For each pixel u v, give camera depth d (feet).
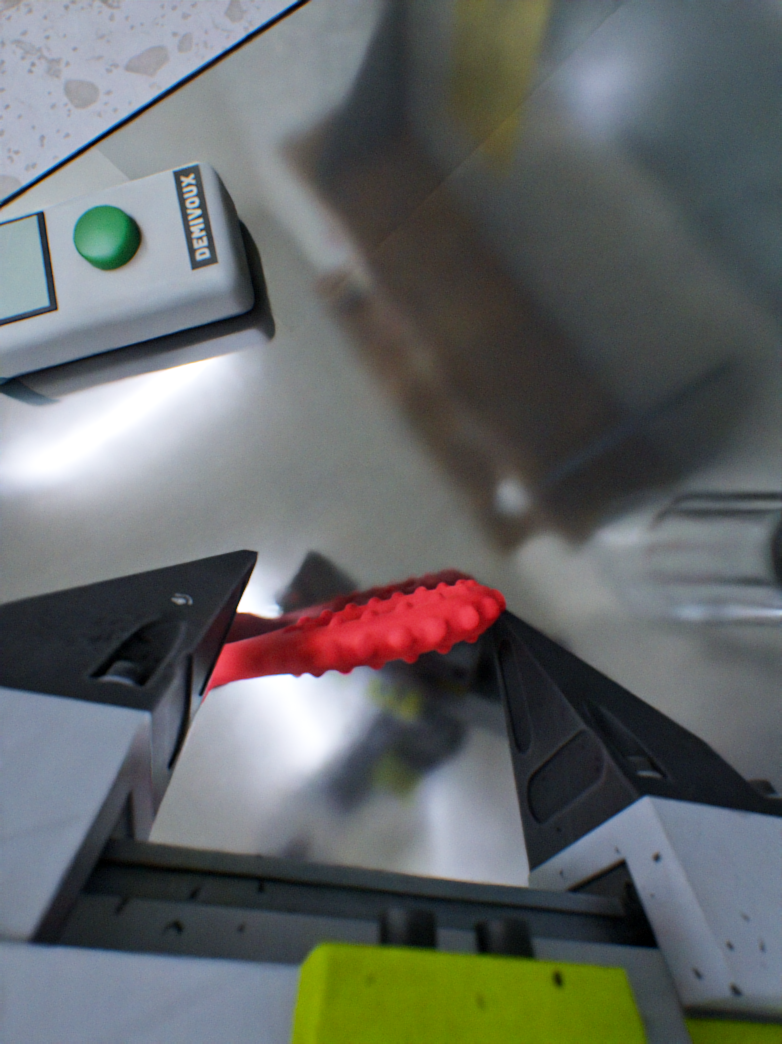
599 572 0.457
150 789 0.205
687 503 0.457
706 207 0.493
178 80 0.569
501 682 0.366
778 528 0.447
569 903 0.201
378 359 0.505
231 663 0.363
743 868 0.190
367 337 0.509
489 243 0.510
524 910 0.195
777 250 0.480
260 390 0.513
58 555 0.510
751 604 0.441
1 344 0.470
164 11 0.583
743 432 0.461
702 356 0.474
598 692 0.305
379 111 0.543
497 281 0.504
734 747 0.427
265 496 0.497
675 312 0.482
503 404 0.486
